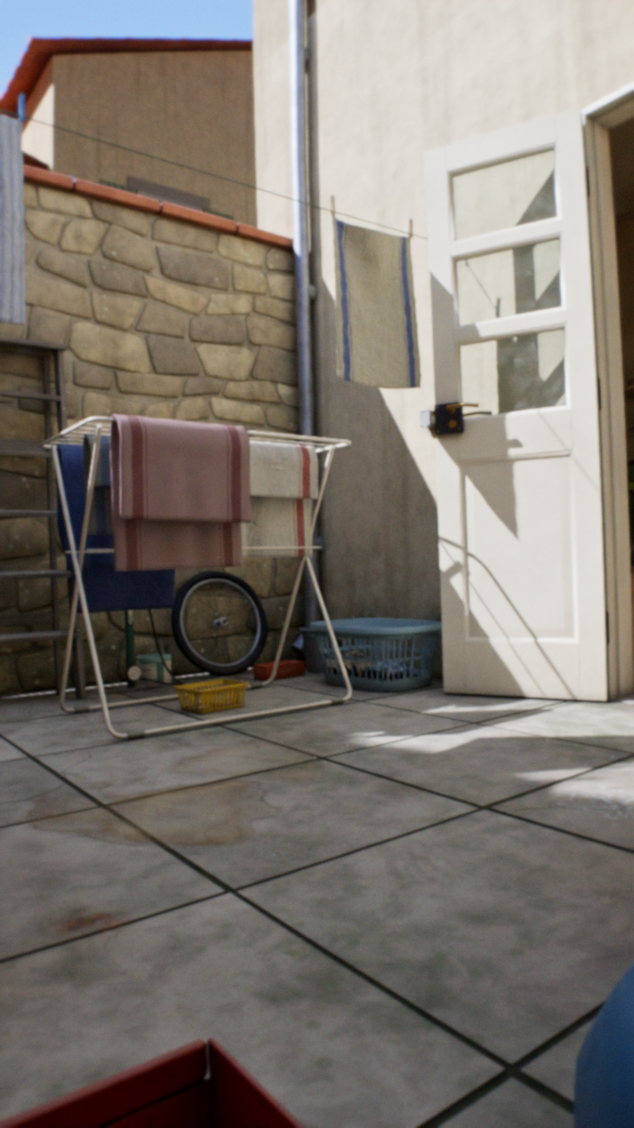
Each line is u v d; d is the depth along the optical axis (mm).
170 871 1190
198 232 3512
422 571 3214
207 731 2234
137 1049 733
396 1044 732
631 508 4540
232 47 9846
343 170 3582
